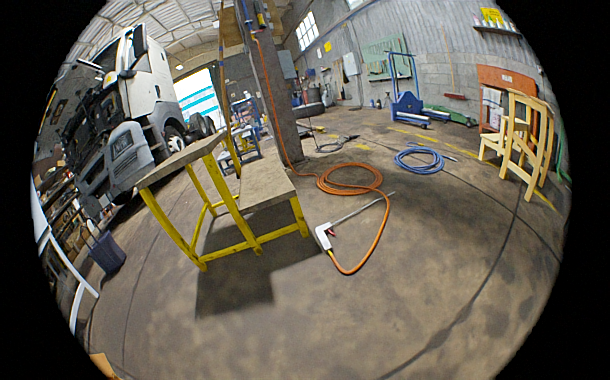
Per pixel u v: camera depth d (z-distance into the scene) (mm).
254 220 902
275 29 1029
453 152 986
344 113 3499
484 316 161
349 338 322
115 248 687
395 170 985
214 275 613
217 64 6905
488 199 500
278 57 1015
